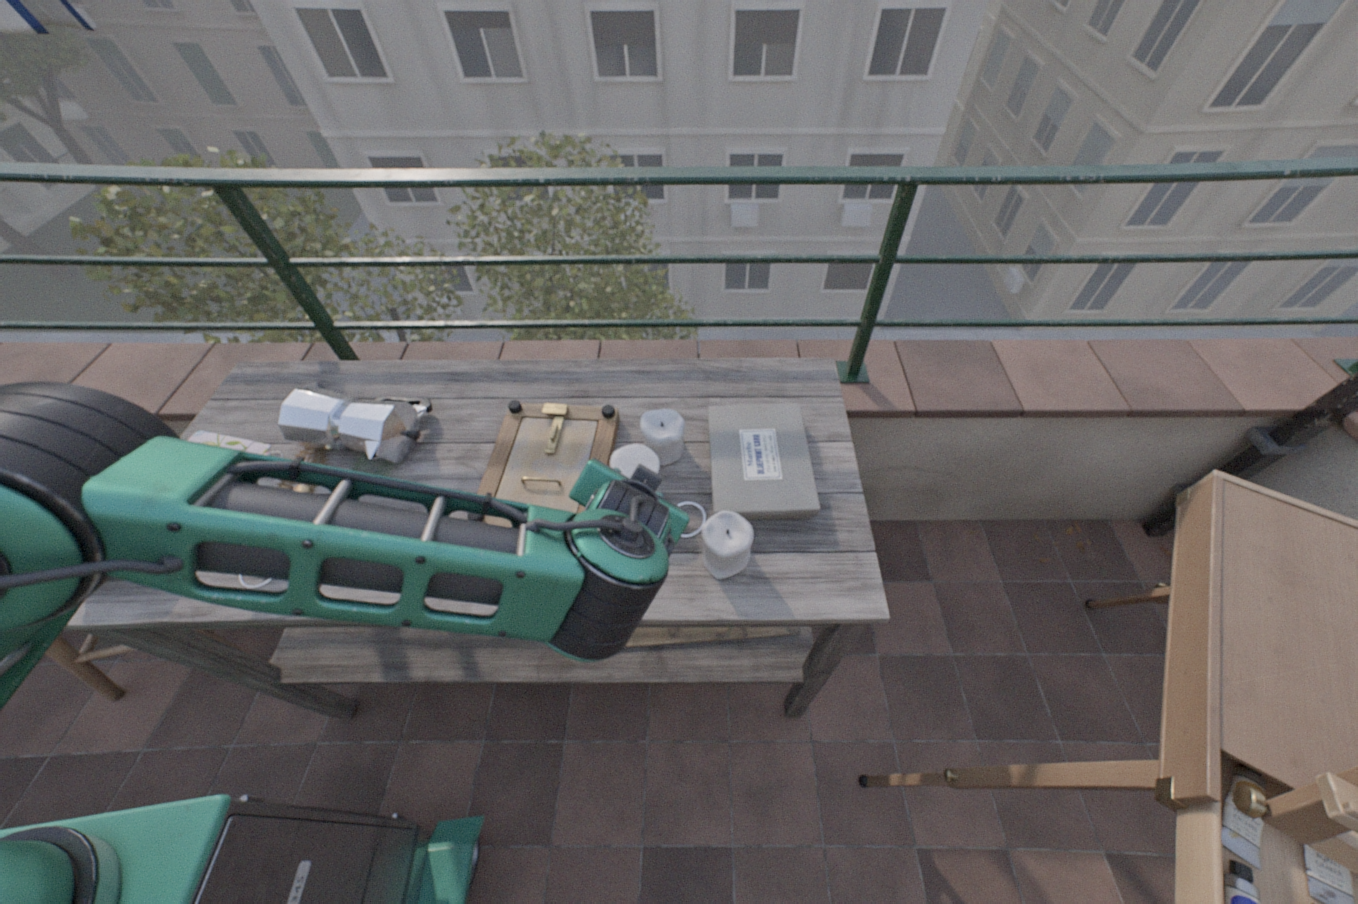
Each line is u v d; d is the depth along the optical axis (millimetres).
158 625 783
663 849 1197
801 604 786
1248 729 653
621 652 1151
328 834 778
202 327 1206
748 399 1028
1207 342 1394
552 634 376
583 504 597
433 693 1394
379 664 1137
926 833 1213
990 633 1481
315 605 326
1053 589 1557
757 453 904
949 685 1401
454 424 994
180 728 1354
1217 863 589
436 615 351
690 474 925
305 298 1134
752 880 1164
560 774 1285
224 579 813
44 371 1346
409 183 933
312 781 1280
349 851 822
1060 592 1551
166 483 297
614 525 386
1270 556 786
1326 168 928
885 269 1082
